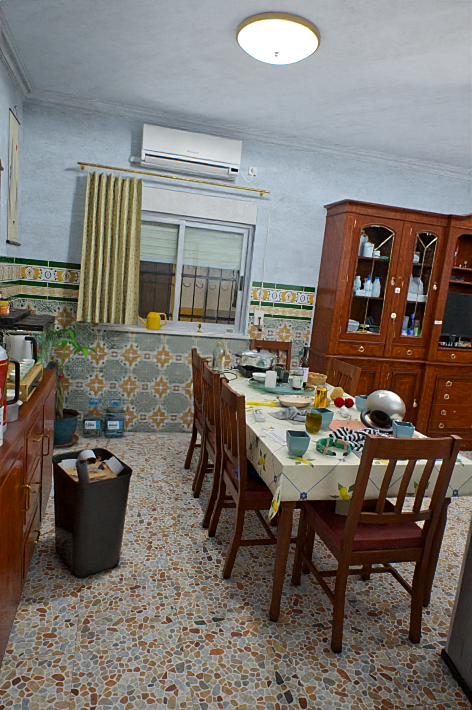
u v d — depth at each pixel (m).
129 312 3.898
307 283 4.385
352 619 2.087
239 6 2.189
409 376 4.385
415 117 3.319
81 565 2.160
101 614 1.967
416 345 4.322
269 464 1.956
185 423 4.345
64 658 1.730
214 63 2.794
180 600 2.100
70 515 2.146
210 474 3.481
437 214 4.086
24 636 1.812
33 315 3.207
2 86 2.911
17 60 2.954
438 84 2.778
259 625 1.994
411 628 1.990
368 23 2.223
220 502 2.609
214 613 2.039
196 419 3.415
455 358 4.412
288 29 2.251
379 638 1.988
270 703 1.628
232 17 2.287
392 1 2.040
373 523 2.020
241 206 4.111
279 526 1.953
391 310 4.195
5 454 1.457
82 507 2.089
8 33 2.640
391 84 2.839
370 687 1.736
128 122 3.753
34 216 3.716
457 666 1.818
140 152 3.817
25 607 1.964
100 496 2.121
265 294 4.296
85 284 3.798
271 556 2.509
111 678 1.665
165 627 1.930
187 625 1.953
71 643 1.801
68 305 3.897
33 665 1.687
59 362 3.967
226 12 2.249
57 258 3.816
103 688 1.622
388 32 2.283
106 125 3.718
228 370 3.602
